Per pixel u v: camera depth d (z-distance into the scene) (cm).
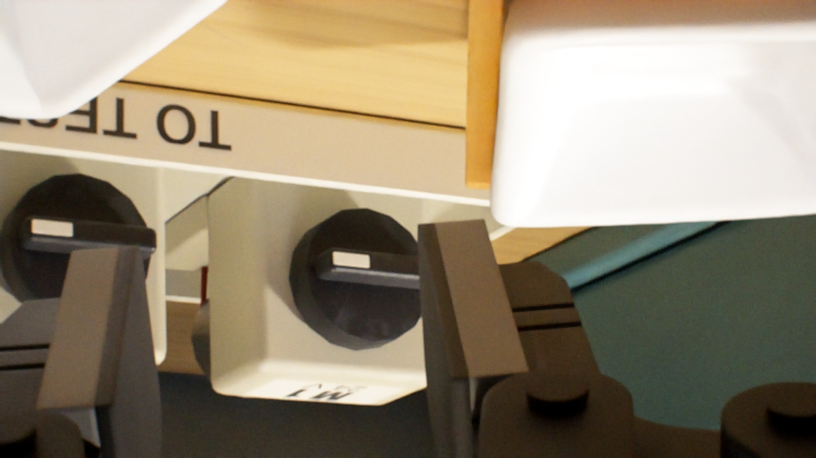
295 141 46.1
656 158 40.9
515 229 58.3
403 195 47.3
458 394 15.2
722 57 38.7
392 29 42.4
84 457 14.0
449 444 15.9
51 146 42.8
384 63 44.4
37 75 32.5
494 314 16.2
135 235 44.3
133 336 17.0
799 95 40.1
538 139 38.3
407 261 48.0
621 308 57.5
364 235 48.8
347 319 47.8
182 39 42.3
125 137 43.8
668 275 55.5
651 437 14.8
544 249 60.7
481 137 39.0
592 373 14.8
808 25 30.8
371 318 48.1
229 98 45.6
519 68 31.9
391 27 42.3
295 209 49.4
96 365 15.7
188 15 29.0
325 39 42.7
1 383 16.3
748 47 38.5
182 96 44.9
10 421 14.3
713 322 53.3
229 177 50.8
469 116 37.7
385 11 41.4
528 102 33.6
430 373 18.2
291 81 45.2
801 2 31.0
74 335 16.2
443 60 44.4
